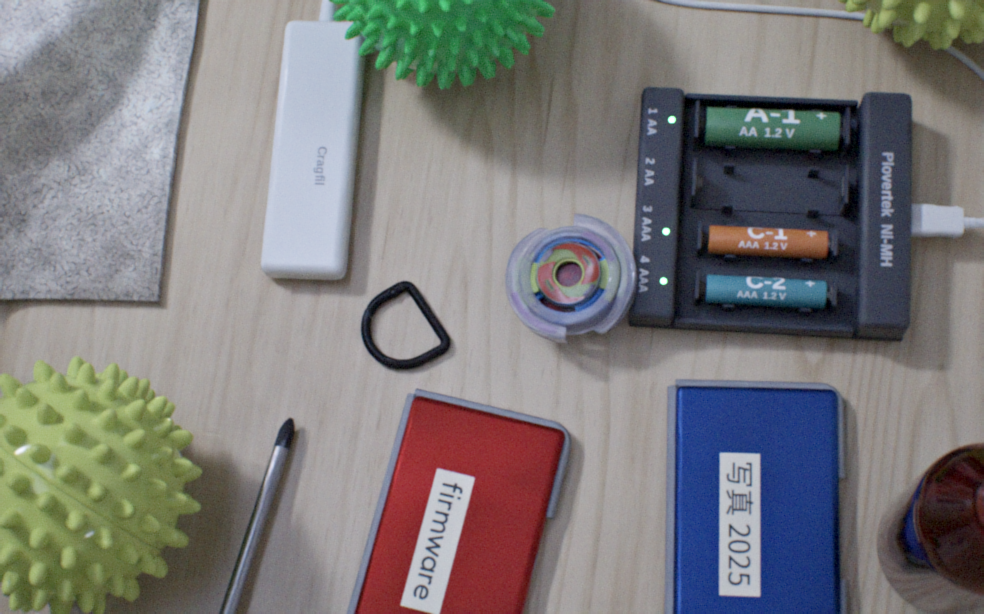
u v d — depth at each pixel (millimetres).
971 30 575
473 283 600
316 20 634
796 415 567
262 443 589
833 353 582
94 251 610
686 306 587
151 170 617
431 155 615
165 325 604
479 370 590
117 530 515
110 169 619
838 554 553
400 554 564
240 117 625
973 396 574
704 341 587
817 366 581
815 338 584
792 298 574
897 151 579
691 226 595
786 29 618
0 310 611
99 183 618
